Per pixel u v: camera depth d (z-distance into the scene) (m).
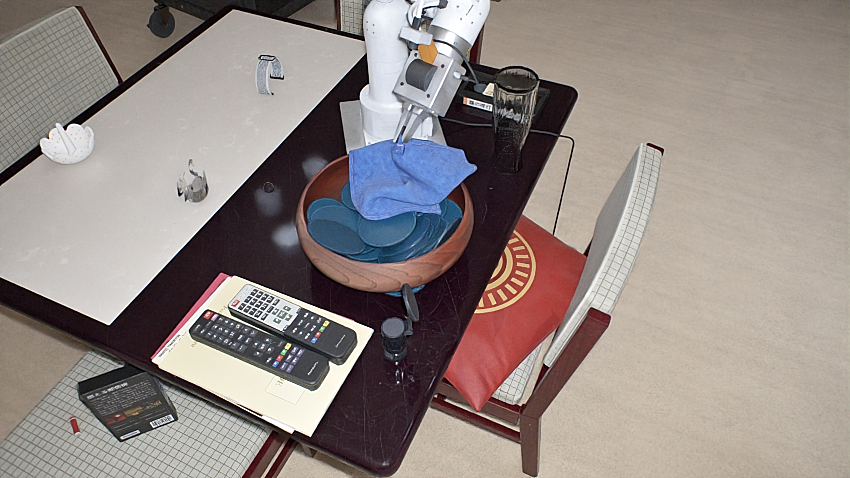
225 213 1.168
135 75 1.474
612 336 1.664
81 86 1.602
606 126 2.267
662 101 2.367
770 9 2.831
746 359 1.616
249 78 1.463
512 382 1.226
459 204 1.096
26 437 1.154
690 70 2.506
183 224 1.148
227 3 2.491
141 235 1.130
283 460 1.287
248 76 1.468
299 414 0.877
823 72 2.492
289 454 1.306
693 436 1.477
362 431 0.879
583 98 2.382
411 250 0.963
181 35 2.701
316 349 0.921
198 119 1.359
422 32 0.934
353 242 1.001
